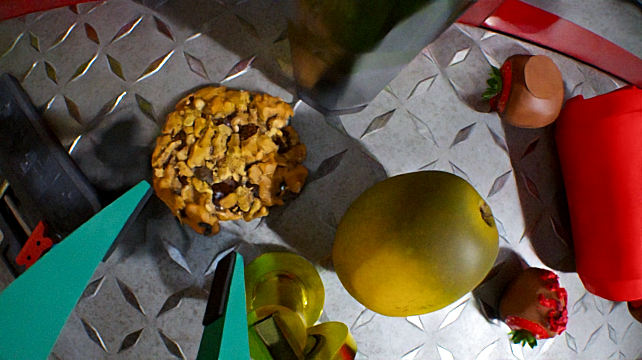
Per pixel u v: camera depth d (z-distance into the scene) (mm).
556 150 209
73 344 175
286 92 193
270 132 177
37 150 166
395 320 194
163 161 176
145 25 187
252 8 194
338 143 195
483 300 199
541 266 204
